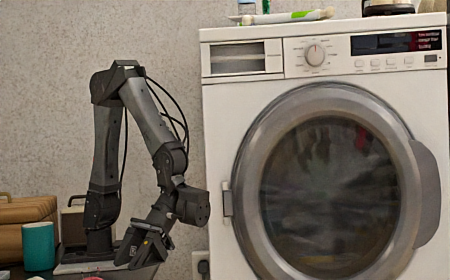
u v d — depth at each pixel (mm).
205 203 1774
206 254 2462
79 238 2174
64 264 1930
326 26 1839
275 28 1840
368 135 1834
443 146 1855
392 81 1849
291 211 2125
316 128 2375
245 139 1867
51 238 1935
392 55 1840
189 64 2481
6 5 2479
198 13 2473
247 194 1823
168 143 1795
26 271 1934
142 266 1719
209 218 1869
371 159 2382
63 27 2480
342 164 2379
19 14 2480
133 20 2477
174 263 2511
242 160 1828
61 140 2497
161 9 2474
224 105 1856
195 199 1753
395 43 1837
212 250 1872
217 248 1872
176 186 1798
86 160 2499
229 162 1862
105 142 1900
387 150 1826
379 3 1910
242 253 1874
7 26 2482
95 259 1934
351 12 2468
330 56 1842
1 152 2501
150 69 2483
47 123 2495
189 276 2512
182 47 2479
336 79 1850
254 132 1828
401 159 1816
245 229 1828
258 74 1872
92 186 1924
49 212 2161
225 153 1861
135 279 1765
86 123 2493
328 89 1819
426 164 1822
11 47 2485
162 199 1798
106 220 1954
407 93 1850
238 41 1843
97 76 1885
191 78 2483
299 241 2086
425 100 1850
